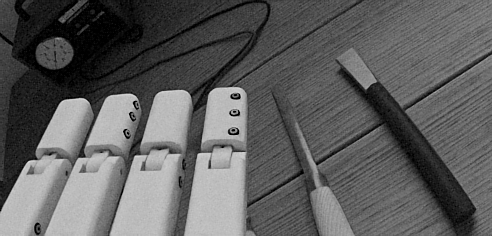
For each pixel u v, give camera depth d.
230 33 0.507
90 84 0.642
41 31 0.573
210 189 0.113
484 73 0.315
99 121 0.141
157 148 0.132
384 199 0.328
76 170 0.124
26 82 0.807
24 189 0.120
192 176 0.448
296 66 0.431
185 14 0.578
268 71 0.449
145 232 0.104
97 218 0.112
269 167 0.401
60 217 0.110
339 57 0.391
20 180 0.123
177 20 0.582
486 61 0.317
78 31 0.597
